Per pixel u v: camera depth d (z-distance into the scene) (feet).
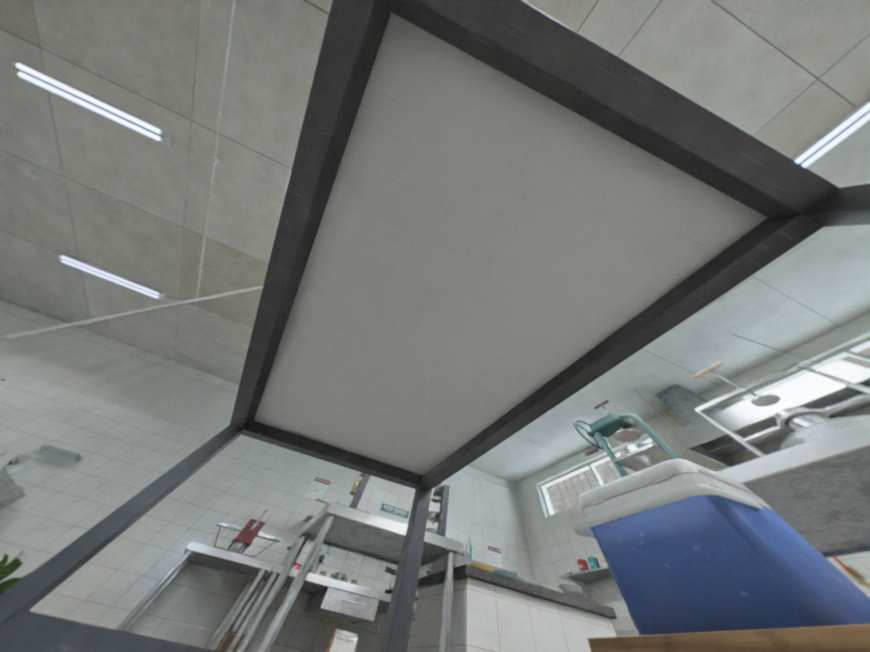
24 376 9.646
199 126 7.194
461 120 1.290
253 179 7.797
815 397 6.156
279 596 7.569
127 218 8.957
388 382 2.390
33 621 1.423
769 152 1.119
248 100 6.746
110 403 10.079
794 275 7.575
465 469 14.852
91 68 6.748
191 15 5.987
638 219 1.440
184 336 11.851
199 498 8.728
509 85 1.201
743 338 8.416
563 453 13.464
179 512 8.221
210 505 8.691
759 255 1.342
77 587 6.299
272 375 2.519
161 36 6.247
